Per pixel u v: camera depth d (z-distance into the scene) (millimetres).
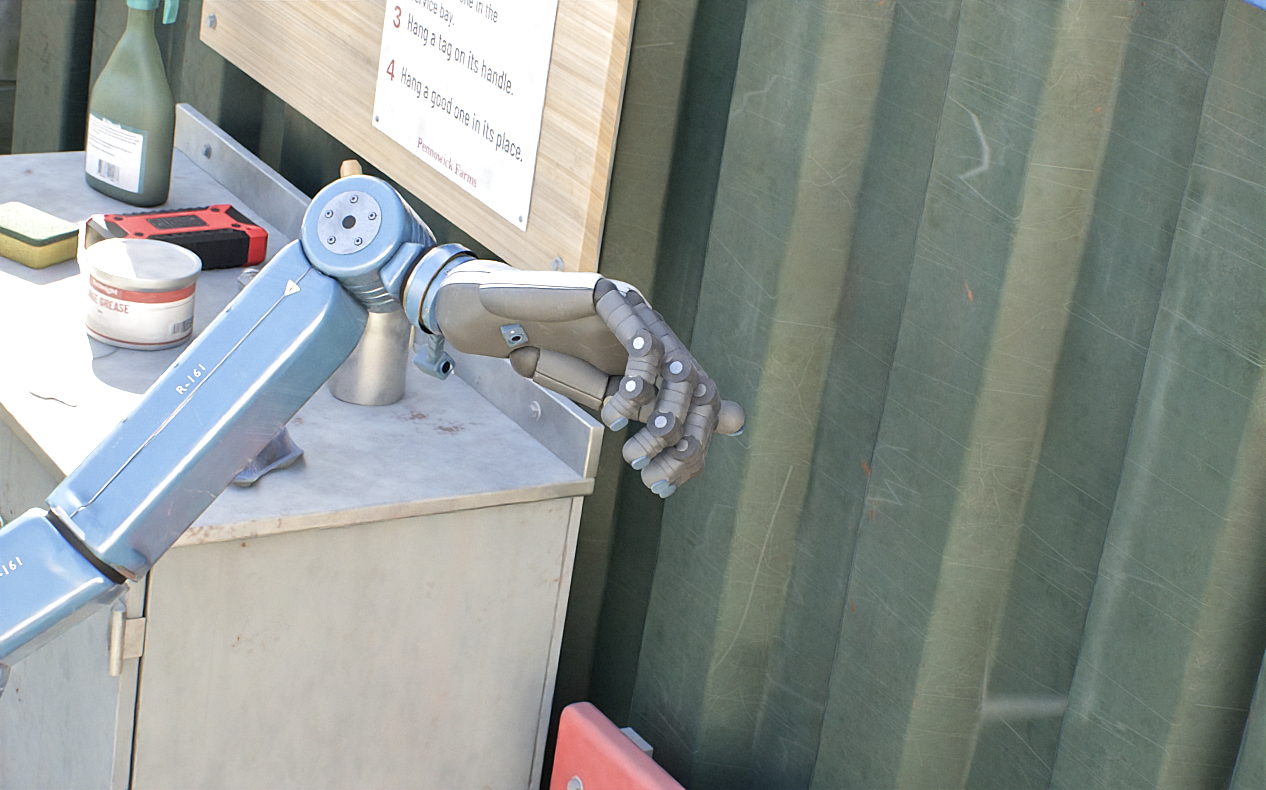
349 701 2520
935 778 2290
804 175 2336
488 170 2627
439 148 2700
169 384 2020
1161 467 2005
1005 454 2183
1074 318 2133
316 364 2032
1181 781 2034
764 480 2438
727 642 2497
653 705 2590
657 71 2537
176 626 2390
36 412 2507
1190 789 2037
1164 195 2041
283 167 3128
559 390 2010
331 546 2442
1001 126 2117
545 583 2586
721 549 2475
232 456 2029
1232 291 1931
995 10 2111
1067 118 2083
